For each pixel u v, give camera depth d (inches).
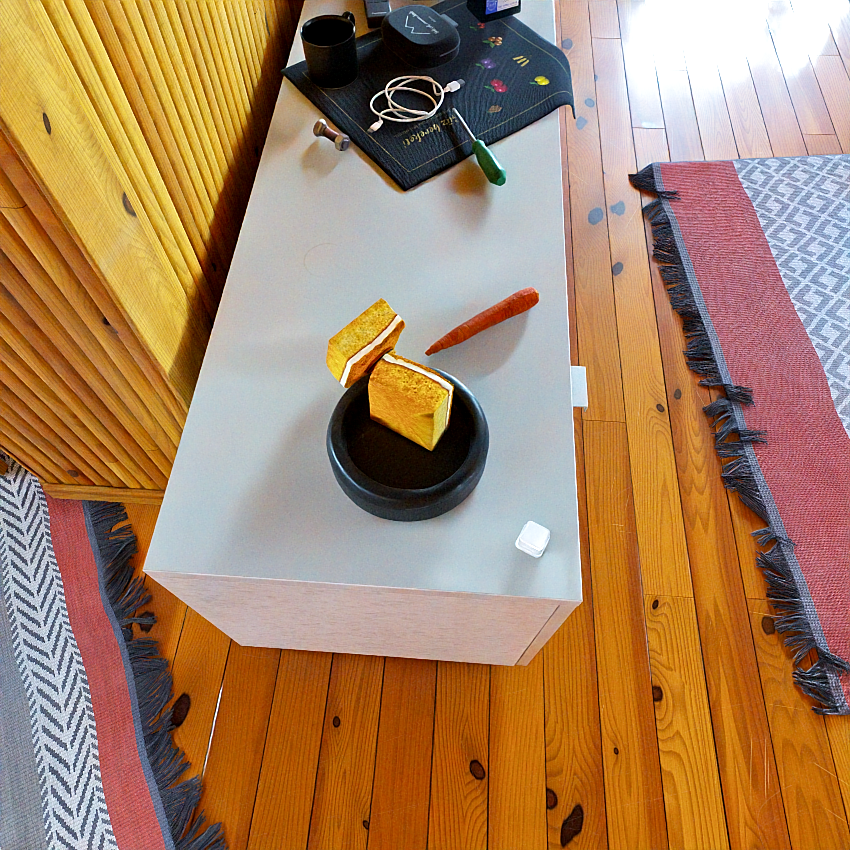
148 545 44.98
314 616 31.75
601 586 43.35
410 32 42.09
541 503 27.75
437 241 35.30
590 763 38.27
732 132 65.83
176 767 38.23
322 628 34.17
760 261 57.12
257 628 35.42
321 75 40.89
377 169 38.15
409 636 34.35
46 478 44.88
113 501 46.35
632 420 49.58
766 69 70.78
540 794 37.52
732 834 36.56
